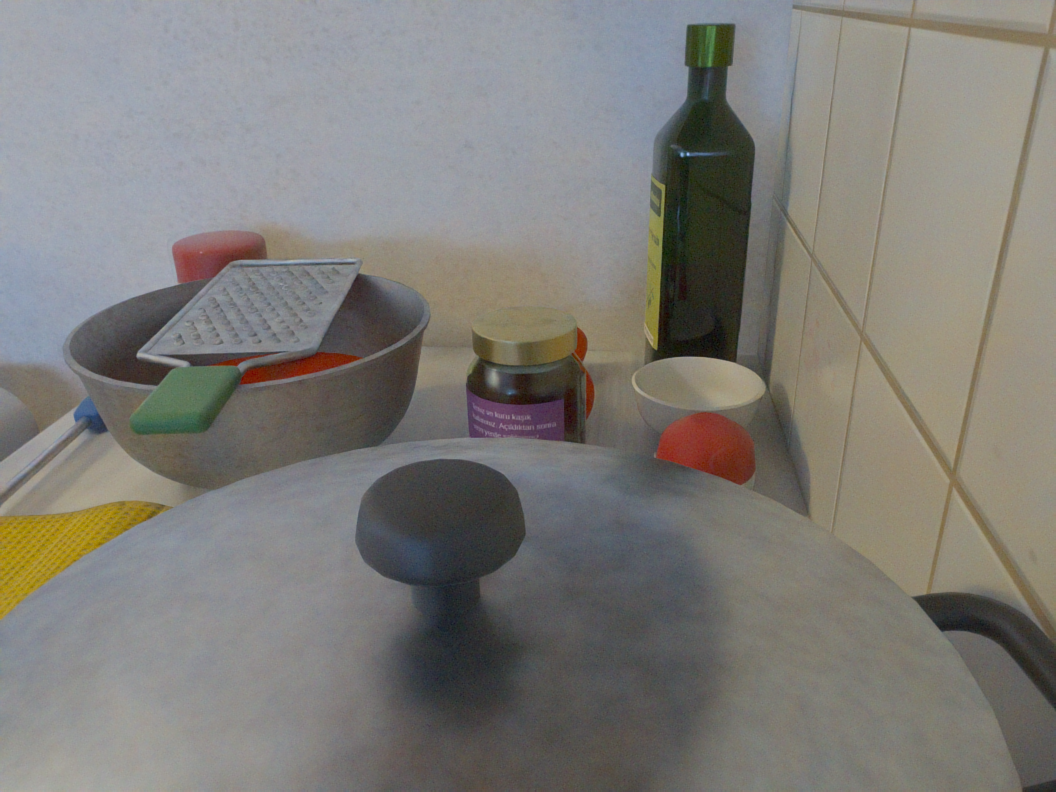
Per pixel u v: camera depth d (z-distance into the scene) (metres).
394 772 0.142
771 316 0.762
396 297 0.682
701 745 0.148
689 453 0.561
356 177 0.815
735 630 0.174
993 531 0.292
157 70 0.795
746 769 0.146
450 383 0.793
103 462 0.671
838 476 0.505
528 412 0.557
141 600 0.190
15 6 0.786
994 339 0.296
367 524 0.162
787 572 0.201
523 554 0.194
